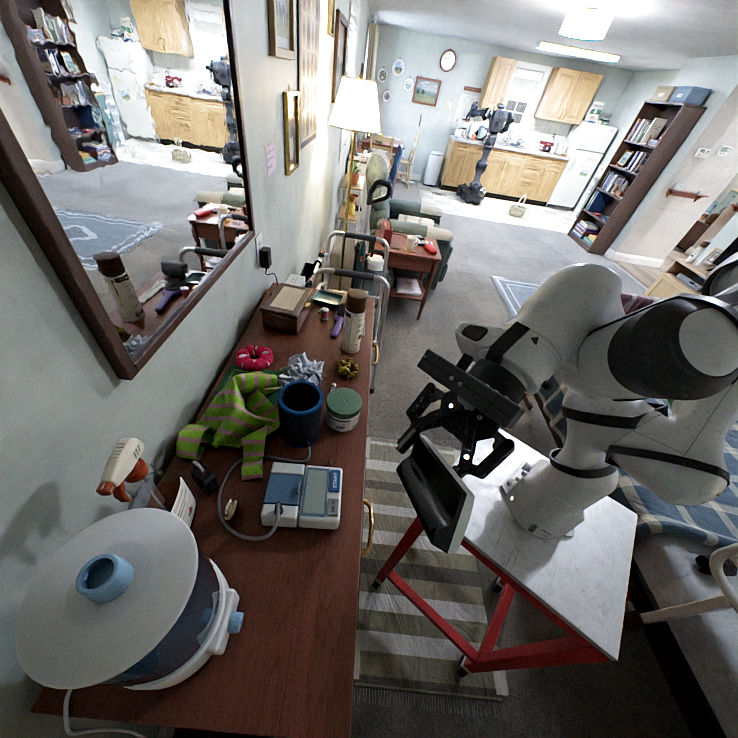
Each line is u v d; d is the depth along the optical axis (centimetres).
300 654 51.1
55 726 51.2
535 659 77.9
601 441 56.0
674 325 28.7
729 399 48.2
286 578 58.4
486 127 639.6
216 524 63.5
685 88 372.6
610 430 54.2
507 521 76.0
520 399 38.5
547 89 583.7
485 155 585.1
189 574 35.4
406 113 634.2
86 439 49.2
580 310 37.0
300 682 48.8
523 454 91.1
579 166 623.0
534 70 577.8
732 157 386.0
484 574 141.9
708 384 28.4
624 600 66.7
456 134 614.1
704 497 46.4
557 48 458.5
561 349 37.3
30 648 29.6
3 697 41.5
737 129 367.8
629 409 53.2
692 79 392.8
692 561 99.7
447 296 329.5
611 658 59.9
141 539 36.7
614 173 466.9
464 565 143.1
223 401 79.6
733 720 80.6
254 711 46.0
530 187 657.8
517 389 37.5
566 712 112.7
